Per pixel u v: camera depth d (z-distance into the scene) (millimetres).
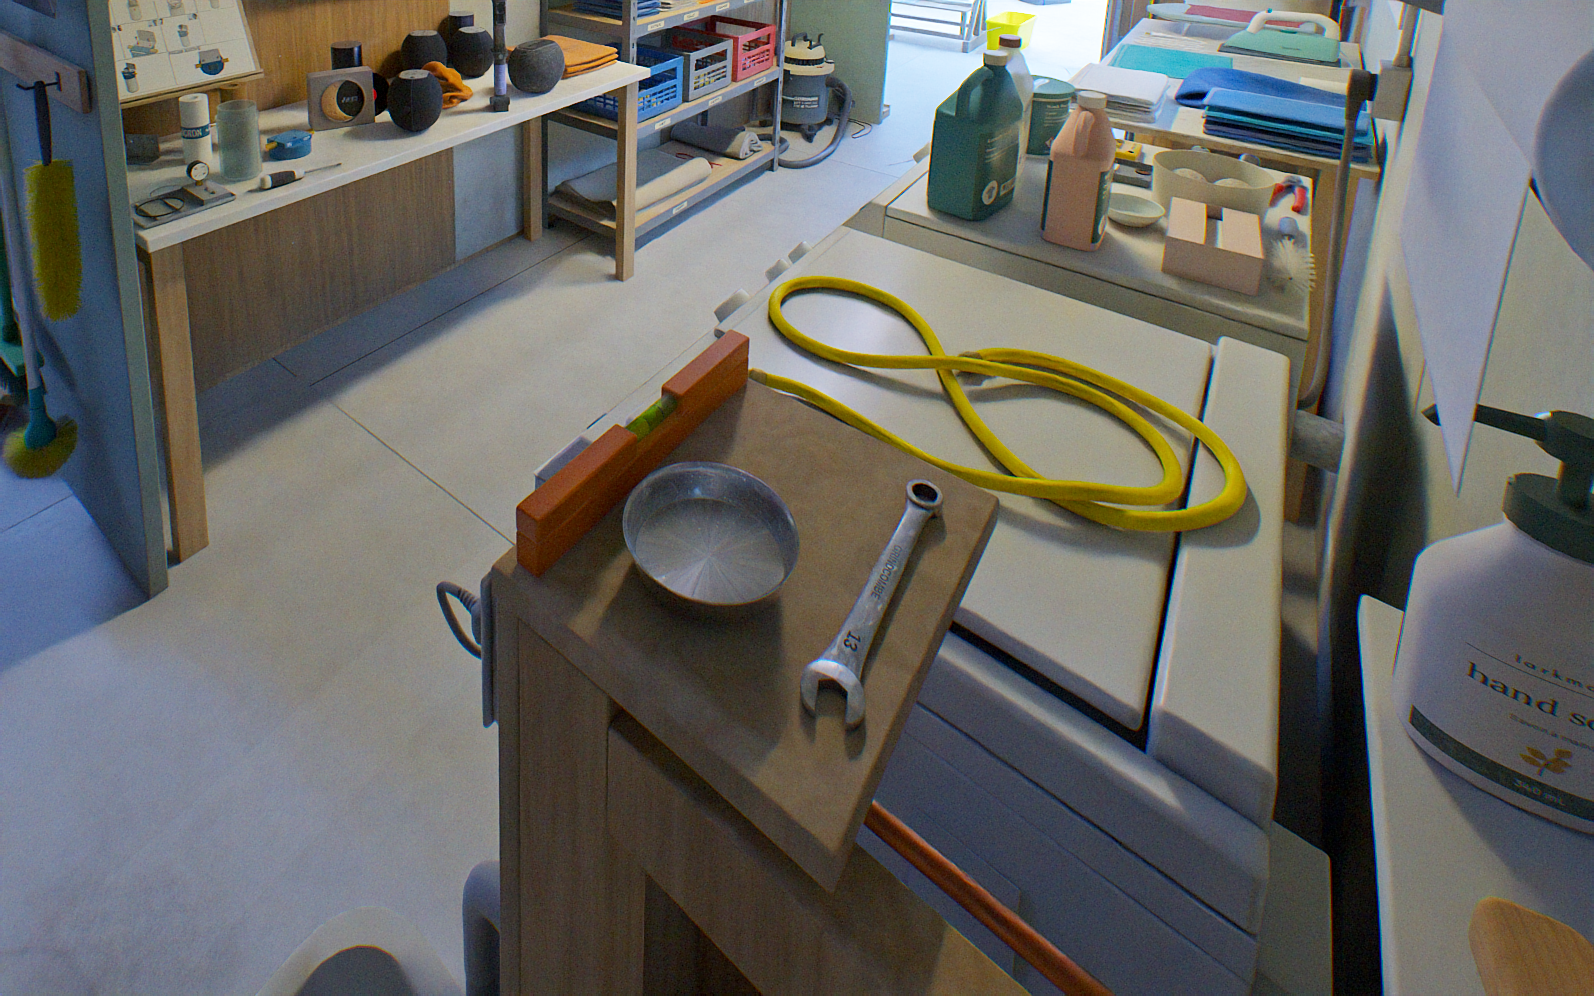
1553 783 378
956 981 340
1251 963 571
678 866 406
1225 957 580
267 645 1690
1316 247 1917
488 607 540
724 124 4564
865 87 4758
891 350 1055
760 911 375
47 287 1652
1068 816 634
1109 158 1327
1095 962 638
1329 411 2069
